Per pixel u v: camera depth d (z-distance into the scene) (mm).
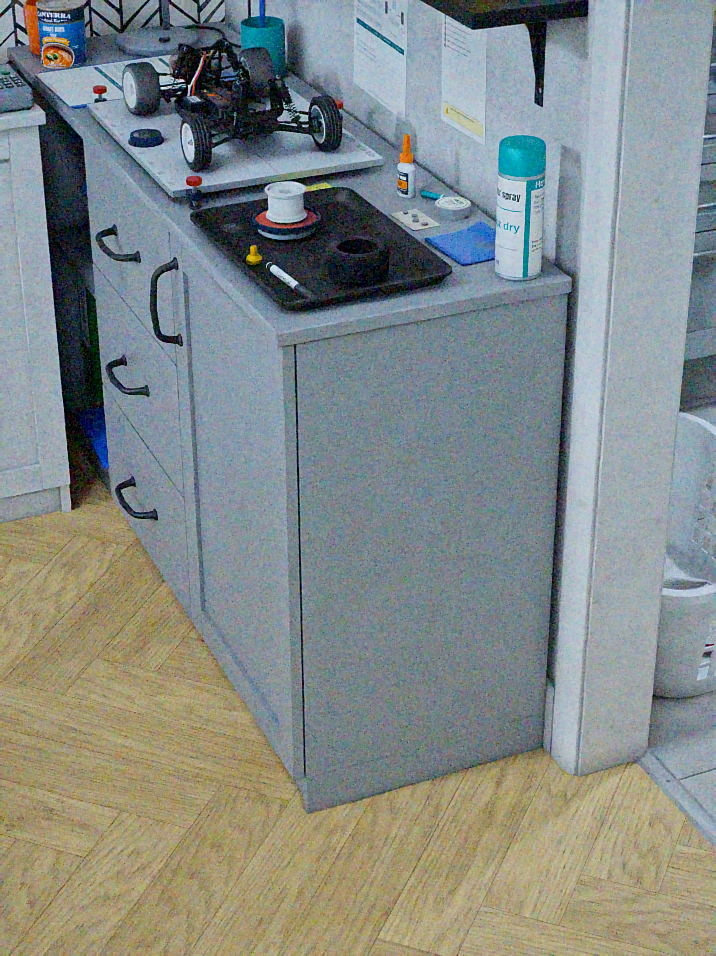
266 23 3340
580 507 2662
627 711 2857
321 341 2428
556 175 2552
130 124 3035
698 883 2665
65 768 2905
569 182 2522
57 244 3649
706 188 3662
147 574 3402
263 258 2597
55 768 2905
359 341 2452
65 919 2606
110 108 3110
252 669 2878
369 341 2459
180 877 2683
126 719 3016
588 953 2543
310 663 2672
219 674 3126
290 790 2856
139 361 3108
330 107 2865
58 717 3022
